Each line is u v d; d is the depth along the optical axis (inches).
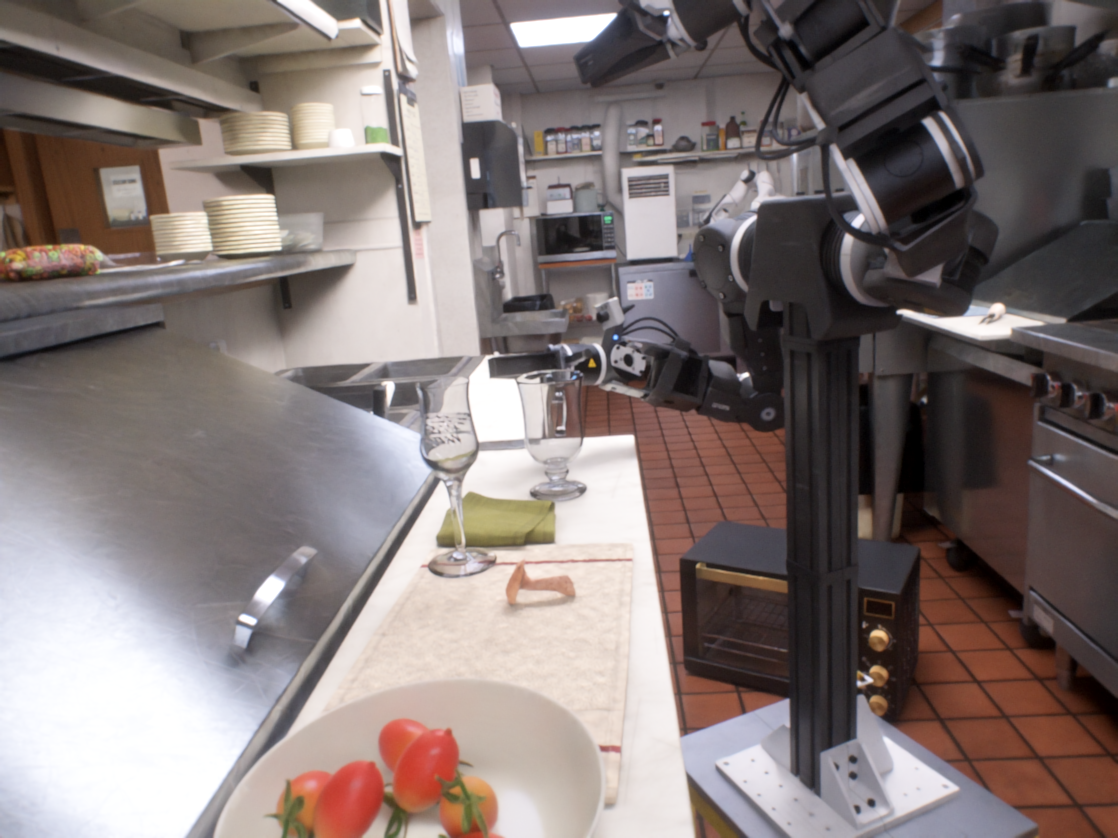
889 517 111.53
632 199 238.63
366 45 89.91
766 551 84.83
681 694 84.75
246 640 22.66
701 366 44.78
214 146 93.96
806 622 40.24
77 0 62.18
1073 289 83.23
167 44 75.44
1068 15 127.73
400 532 34.22
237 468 32.67
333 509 32.68
